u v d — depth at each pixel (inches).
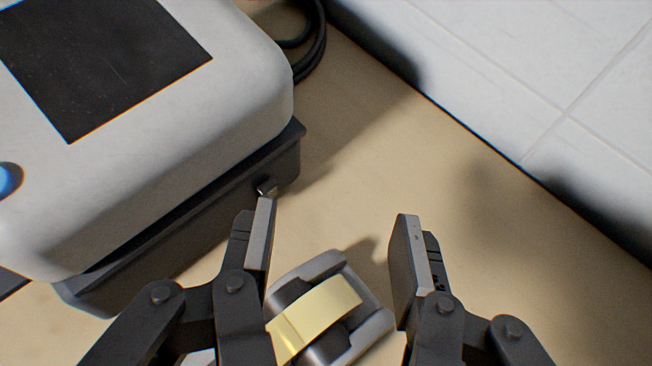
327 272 10.38
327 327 8.63
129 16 8.35
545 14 10.12
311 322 8.55
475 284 11.96
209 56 8.09
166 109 7.64
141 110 7.57
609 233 13.10
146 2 8.51
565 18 9.86
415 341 4.82
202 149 8.10
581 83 10.60
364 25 14.72
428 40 13.14
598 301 11.98
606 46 9.64
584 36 9.83
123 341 4.29
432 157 13.48
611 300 12.01
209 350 9.65
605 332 11.66
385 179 13.09
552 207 13.04
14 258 6.96
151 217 8.55
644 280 12.30
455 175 13.28
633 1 8.73
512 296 11.89
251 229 6.01
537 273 12.19
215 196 9.76
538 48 10.79
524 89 11.86
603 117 10.78
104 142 7.29
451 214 12.76
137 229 8.52
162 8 8.48
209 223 10.55
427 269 5.66
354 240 12.26
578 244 12.61
